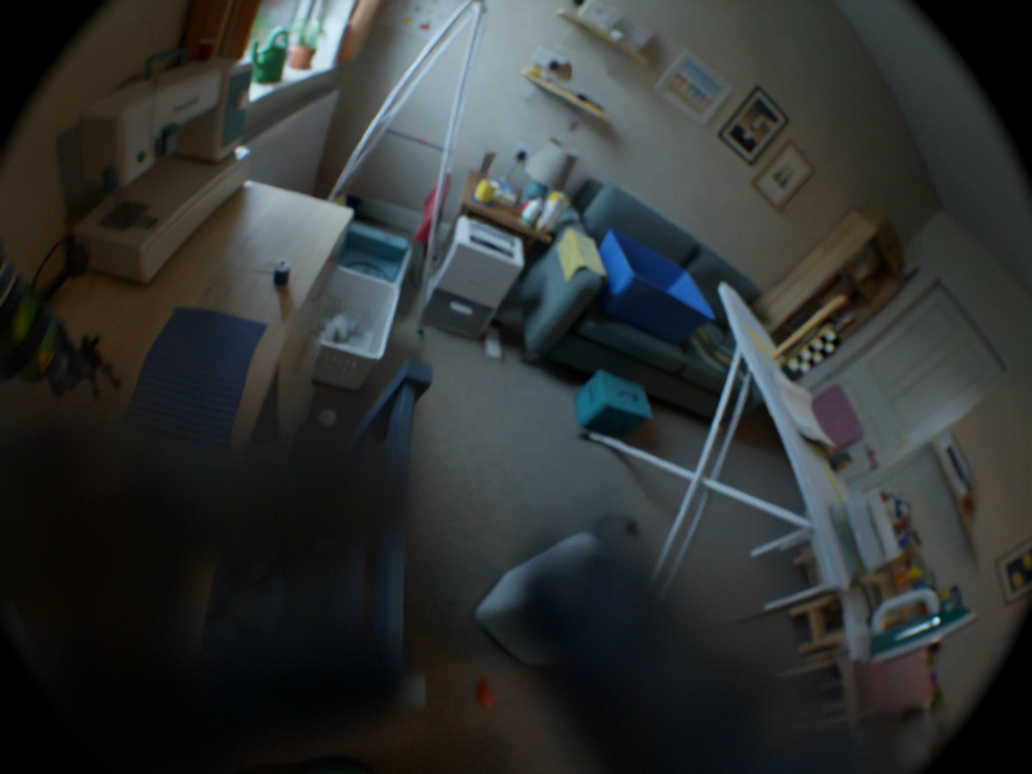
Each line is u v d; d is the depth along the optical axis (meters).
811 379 2.796
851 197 1.796
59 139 0.233
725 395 1.214
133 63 0.297
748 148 1.678
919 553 1.551
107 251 0.364
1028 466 0.914
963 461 1.270
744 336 1.077
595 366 1.890
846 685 1.112
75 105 0.228
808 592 1.533
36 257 0.284
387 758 0.730
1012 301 1.108
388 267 1.817
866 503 2.071
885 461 2.059
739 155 1.727
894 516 1.422
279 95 0.952
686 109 1.555
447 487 1.344
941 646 1.114
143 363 0.385
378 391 1.434
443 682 0.941
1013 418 1.081
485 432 1.564
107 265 0.382
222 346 0.465
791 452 0.838
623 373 1.937
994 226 1.017
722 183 1.883
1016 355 1.087
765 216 2.023
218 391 0.430
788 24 1.055
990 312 1.295
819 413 2.636
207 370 0.435
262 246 0.601
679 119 1.610
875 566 0.625
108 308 0.383
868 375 2.338
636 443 1.977
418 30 1.254
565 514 1.511
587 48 1.352
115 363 0.359
